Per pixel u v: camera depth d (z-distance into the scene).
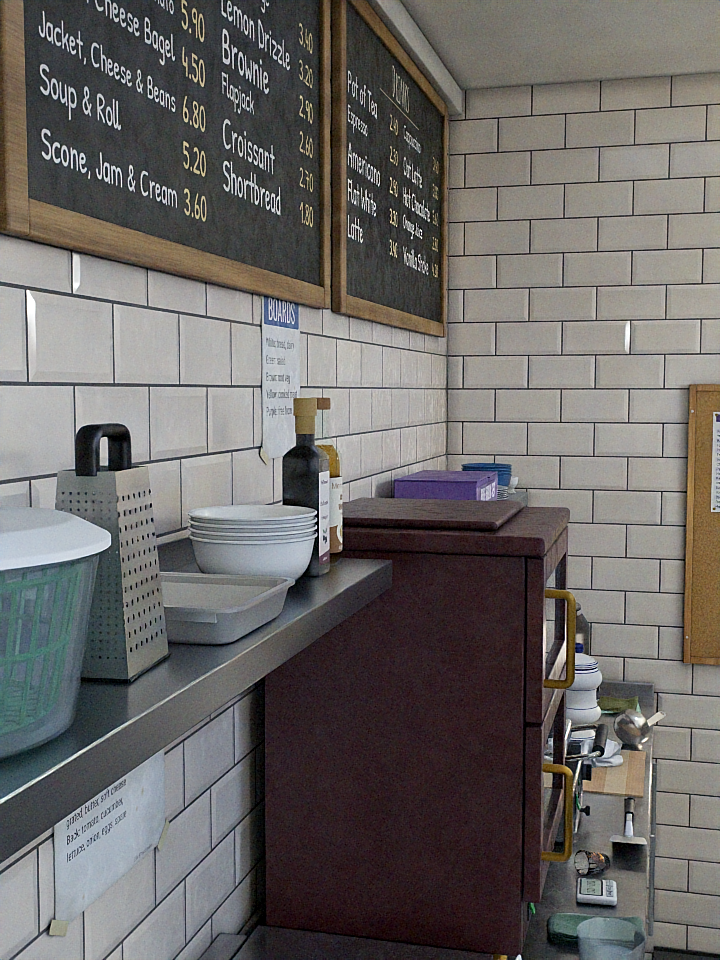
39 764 0.776
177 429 1.639
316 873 1.884
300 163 2.117
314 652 1.856
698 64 3.291
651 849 2.652
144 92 1.488
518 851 1.795
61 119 1.288
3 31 1.159
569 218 3.514
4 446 1.213
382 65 2.695
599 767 2.863
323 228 2.241
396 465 2.985
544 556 1.777
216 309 1.772
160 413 1.583
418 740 1.823
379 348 2.782
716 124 3.385
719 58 3.233
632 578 3.547
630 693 3.557
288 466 1.550
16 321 1.230
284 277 2.014
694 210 3.420
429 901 1.838
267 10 1.929
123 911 1.508
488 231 3.577
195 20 1.641
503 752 1.789
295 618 1.273
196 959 1.751
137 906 1.548
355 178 2.486
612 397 3.520
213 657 1.087
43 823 0.758
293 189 2.081
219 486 1.799
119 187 1.426
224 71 1.750
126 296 1.479
